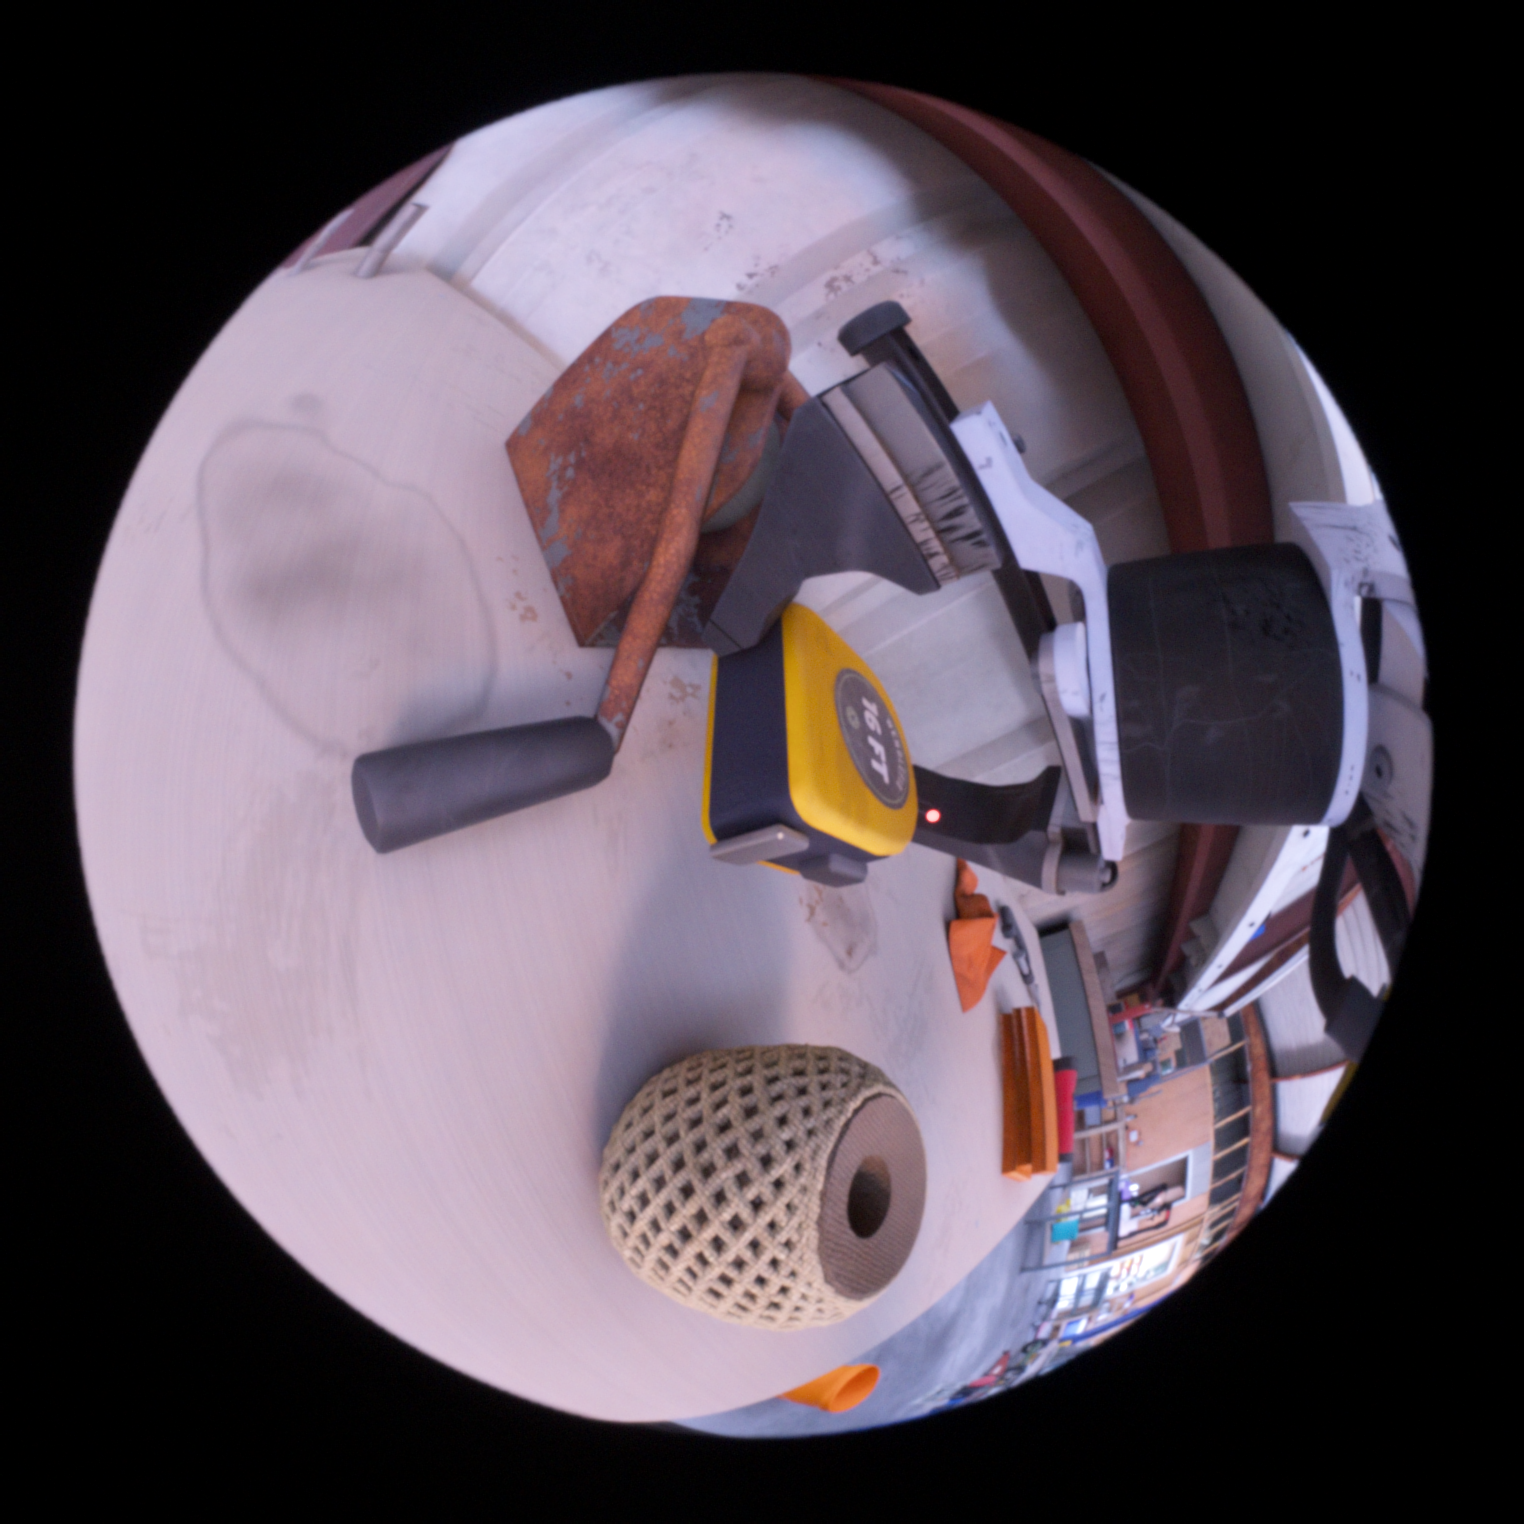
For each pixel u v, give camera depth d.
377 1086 0.064
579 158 0.136
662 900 0.162
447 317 0.181
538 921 0.121
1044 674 0.067
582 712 0.170
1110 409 0.278
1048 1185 2.801
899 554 0.077
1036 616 0.077
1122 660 0.060
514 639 0.156
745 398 0.126
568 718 0.136
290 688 0.082
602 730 0.138
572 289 0.251
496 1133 0.079
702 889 0.181
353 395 0.113
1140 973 1.631
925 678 0.552
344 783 0.089
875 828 0.119
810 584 0.471
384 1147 0.056
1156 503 0.333
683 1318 0.070
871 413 0.060
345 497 0.108
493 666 0.144
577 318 0.274
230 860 0.056
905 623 0.500
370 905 0.084
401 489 0.130
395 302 0.139
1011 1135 0.319
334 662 0.096
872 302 0.261
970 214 0.179
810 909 0.235
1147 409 0.239
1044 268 0.190
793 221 0.205
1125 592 0.062
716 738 0.132
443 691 0.124
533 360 0.250
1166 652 0.054
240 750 0.066
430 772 0.088
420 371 0.152
